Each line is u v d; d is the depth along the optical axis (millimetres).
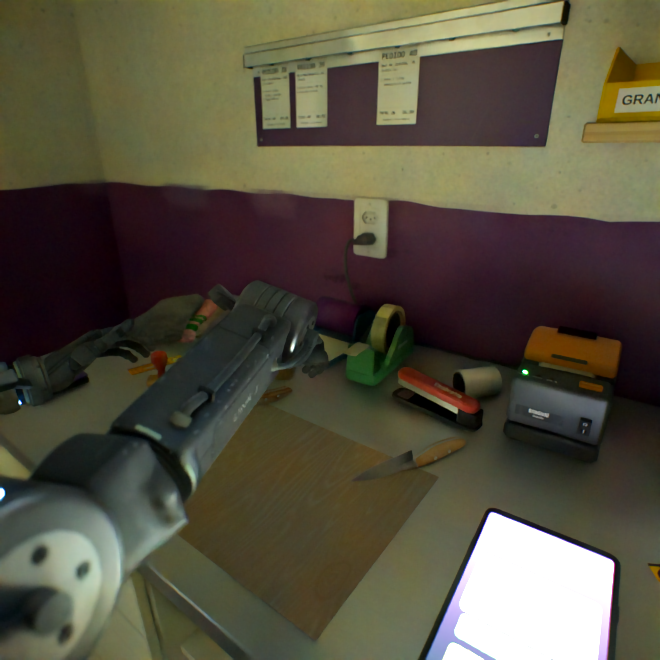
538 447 605
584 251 700
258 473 558
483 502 513
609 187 655
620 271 680
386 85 800
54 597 175
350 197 923
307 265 1049
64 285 1421
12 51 1182
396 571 430
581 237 697
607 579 408
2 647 167
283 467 569
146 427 273
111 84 1276
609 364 573
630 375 717
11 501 175
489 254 790
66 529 192
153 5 1081
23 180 1266
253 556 445
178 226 1295
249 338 366
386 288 940
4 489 185
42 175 1302
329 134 902
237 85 1005
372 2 772
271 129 984
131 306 1605
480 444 612
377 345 802
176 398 300
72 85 1312
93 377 793
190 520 488
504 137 714
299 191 995
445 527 480
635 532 472
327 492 528
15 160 1240
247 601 402
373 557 444
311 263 1040
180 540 464
